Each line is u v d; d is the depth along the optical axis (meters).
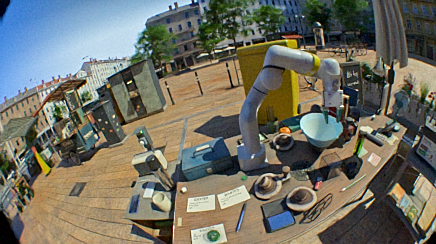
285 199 0.435
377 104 1.511
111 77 3.729
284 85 1.781
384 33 0.461
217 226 0.404
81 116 4.231
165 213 0.601
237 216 0.435
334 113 0.688
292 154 0.644
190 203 0.528
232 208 0.473
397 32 0.326
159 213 0.602
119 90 3.957
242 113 0.578
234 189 0.556
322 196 0.386
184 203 0.534
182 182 0.658
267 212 0.415
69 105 2.005
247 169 0.640
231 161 0.666
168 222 0.750
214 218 0.445
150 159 0.658
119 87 3.920
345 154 0.501
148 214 0.596
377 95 1.474
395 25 0.314
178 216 0.472
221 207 0.484
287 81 1.726
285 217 0.365
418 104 0.555
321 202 0.366
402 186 0.353
